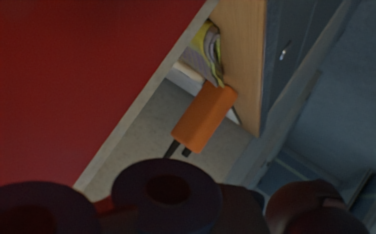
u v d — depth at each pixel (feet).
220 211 0.222
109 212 0.201
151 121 3.086
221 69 1.666
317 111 11.586
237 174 3.717
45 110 0.462
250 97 1.824
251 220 0.226
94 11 0.436
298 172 19.923
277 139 8.506
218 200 0.228
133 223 0.202
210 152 2.953
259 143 3.911
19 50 0.371
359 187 13.462
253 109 2.034
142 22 0.541
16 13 0.343
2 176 0.462
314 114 12.064
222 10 1.073
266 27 1.024
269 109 2.915
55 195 0.206
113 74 0.554
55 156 0.544
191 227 0.206
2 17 0.332
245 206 0.231
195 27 0.745
